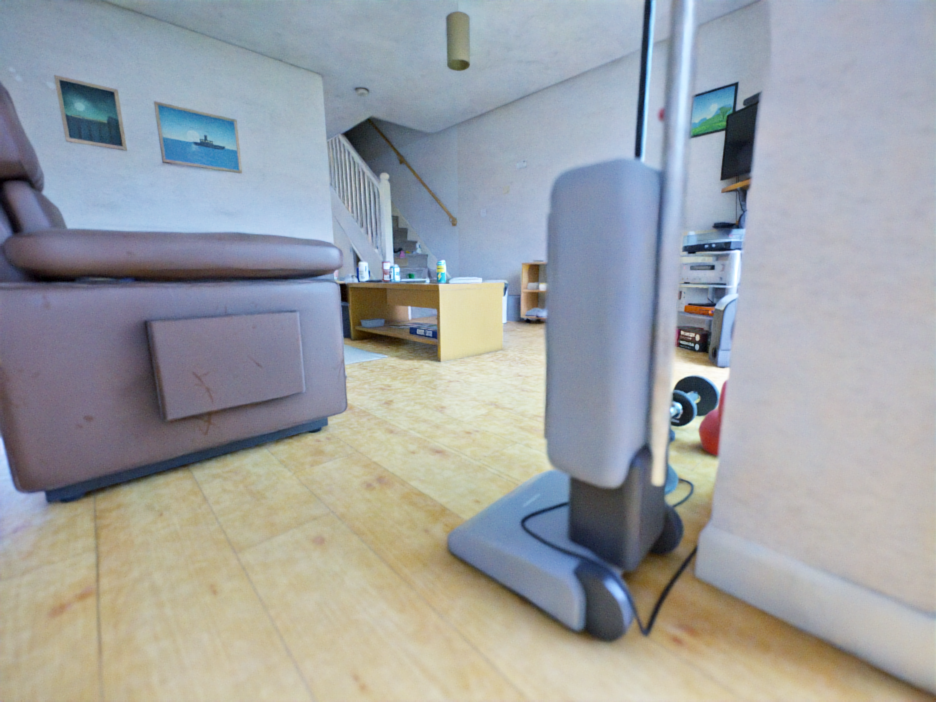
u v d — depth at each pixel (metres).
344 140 4.974
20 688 0.507
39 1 2.402
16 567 0.717
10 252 0.792
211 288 1.025
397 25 2.856
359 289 3.085
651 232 0.525
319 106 3.581
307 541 0.780
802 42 0.507
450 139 4.895
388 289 2.646
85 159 2.619
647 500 0.587
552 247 0.568
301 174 3.550
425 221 5.456
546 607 0.599
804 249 0.532
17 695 0.499
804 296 0.538
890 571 0.513
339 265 1.245
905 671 0.507
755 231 0.568
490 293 2.539
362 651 0.552
